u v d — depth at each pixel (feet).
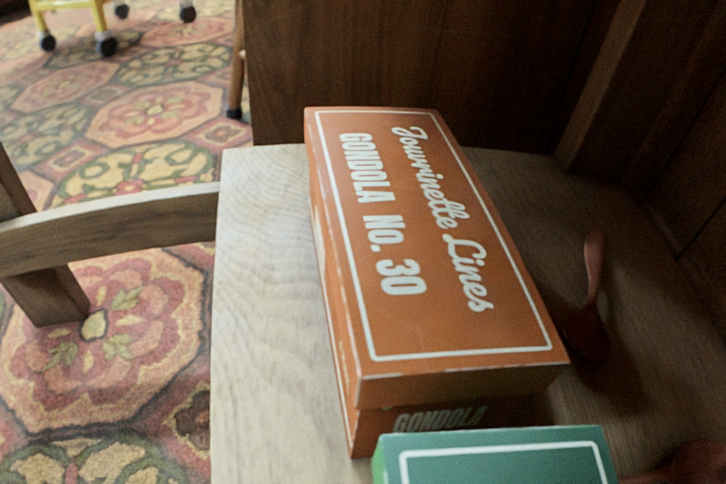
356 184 0.787
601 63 1.084
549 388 1.039
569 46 1.375
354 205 0.758
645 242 1.341
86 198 2.249
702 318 1.214
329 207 0.751
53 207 2.215
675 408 1.052
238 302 1.077
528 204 1.345
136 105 2.757
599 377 1.068
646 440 1.003
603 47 1.044
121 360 1.801
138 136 2.548
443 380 0.648
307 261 1.148
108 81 2.987
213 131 2.579
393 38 1.366
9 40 3.945
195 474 1.624
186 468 1.631
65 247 1.397
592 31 1.293
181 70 3.050
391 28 1.325
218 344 1.022
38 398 1.702
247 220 1.206
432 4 1.233
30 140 2.570
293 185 1.287
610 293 1.203
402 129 0.894
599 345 1.084
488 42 1.385
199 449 1.665
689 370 1.114
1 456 1.584
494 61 1.468
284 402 0.972
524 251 1.237
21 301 1.661
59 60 3.328
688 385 1.090
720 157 1.108
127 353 1.817
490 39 1.372
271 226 1.199
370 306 0.660
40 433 1.639
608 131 1.277
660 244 1.351
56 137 2.572
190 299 1.953
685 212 1.349
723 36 0.866
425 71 1.512
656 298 1.222
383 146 0.854
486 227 0.762
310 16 1.250
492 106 1.680
